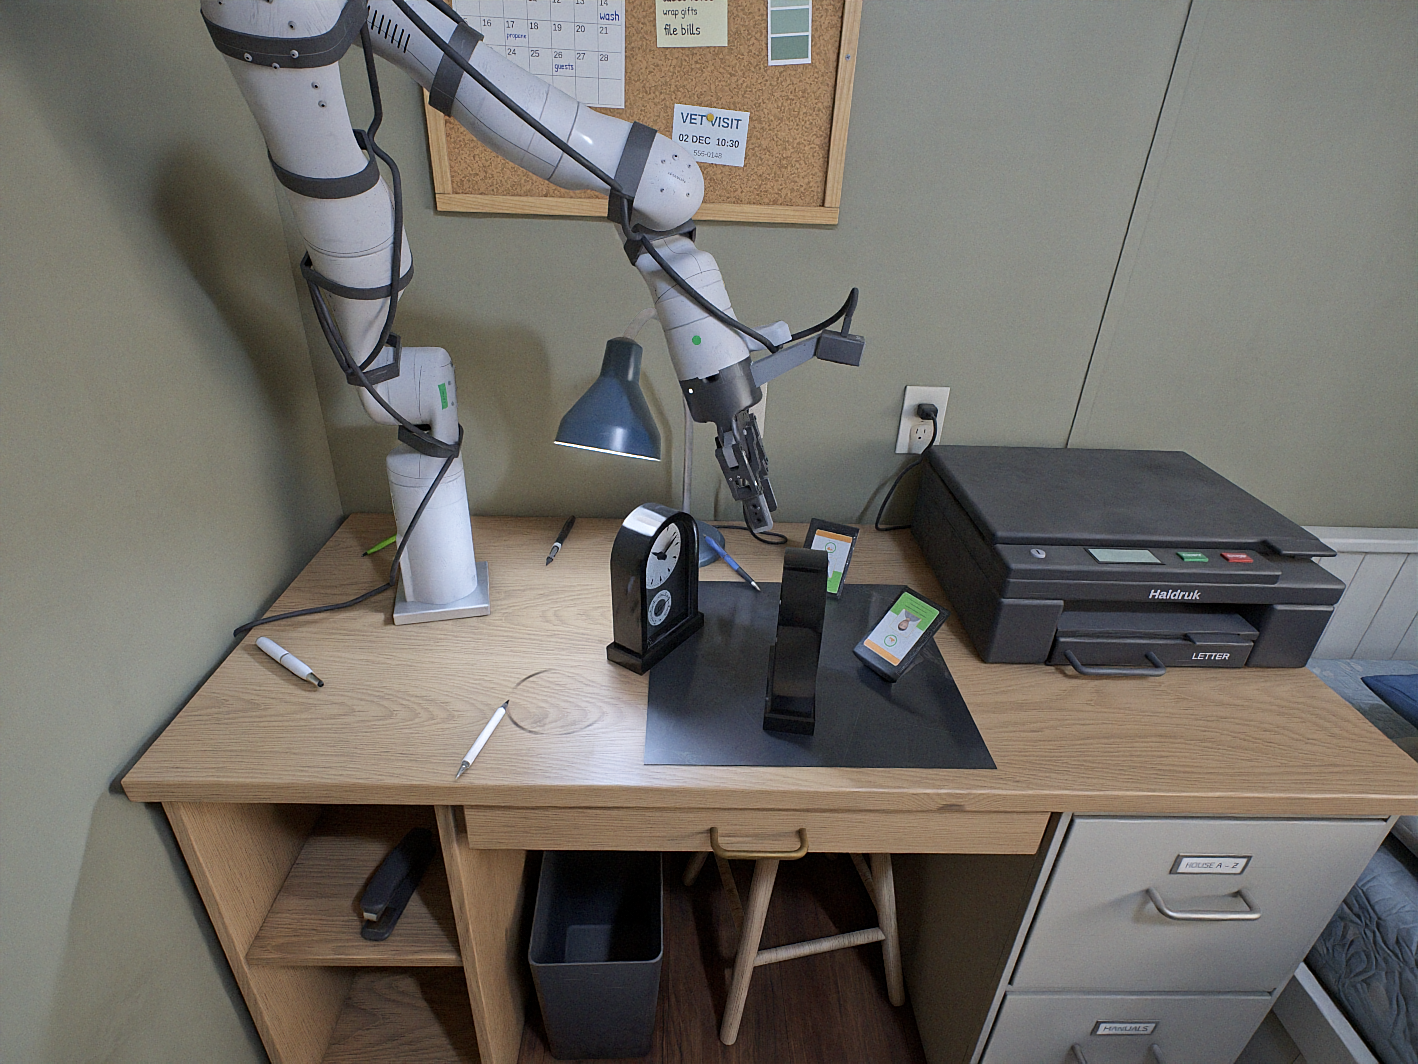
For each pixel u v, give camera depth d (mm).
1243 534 951
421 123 1017
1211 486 1083
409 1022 1212
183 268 862
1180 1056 1060
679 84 993
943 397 1204
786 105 1006
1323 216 1091
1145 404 1221
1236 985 982
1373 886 960
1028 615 922
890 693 906
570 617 1026
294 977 1068
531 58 976
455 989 1261
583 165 618
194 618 896
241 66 557
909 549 1228
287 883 1032
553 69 982
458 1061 1164
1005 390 1206
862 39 980
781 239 1094
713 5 952
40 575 677
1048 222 1089
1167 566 899
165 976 858
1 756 641
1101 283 1130
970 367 1188
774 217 1065
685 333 713
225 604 957
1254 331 1168
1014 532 937
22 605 659
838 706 882
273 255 1052
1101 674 914
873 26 973
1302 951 956
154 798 762
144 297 800
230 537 965
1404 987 908
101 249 740
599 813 803
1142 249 1108
